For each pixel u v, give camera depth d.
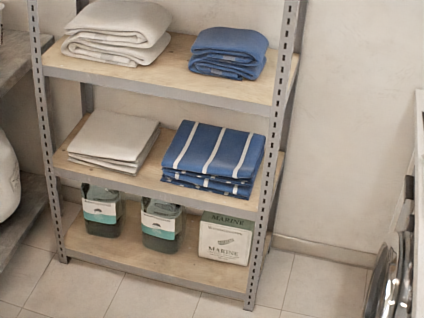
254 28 2.113
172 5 2.137
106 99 2.454
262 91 1.883
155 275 2.405
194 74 1.940
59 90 2.487
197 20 2.149
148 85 1.887
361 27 2.007
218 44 1.889
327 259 2.644
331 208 2.490
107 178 2.167
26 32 2.234
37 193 2.559
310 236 2.607
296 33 2.066
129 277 2.489
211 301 2.419
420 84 2.069
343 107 2.206
